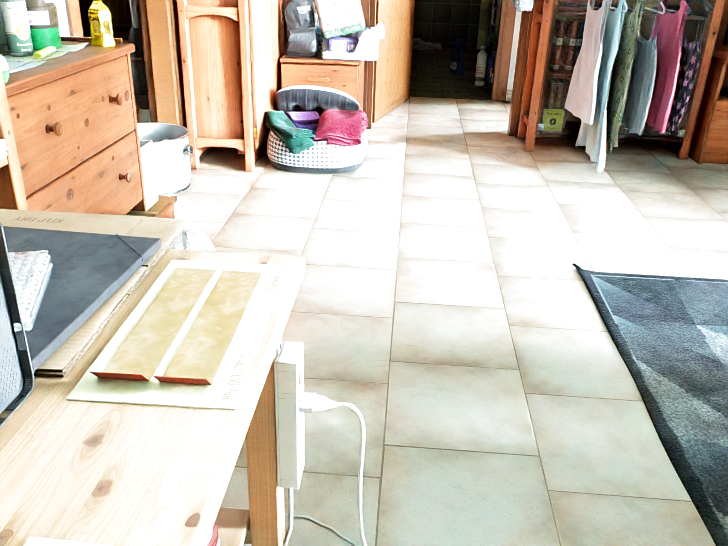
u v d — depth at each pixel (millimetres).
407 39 4542
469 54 7077
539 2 3607
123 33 7293
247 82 3006
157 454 544
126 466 530
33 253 832
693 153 3605
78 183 1579
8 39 1534
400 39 4382
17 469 524
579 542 1235
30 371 609
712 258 2429
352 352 1793
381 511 1290
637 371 1741
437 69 6117
